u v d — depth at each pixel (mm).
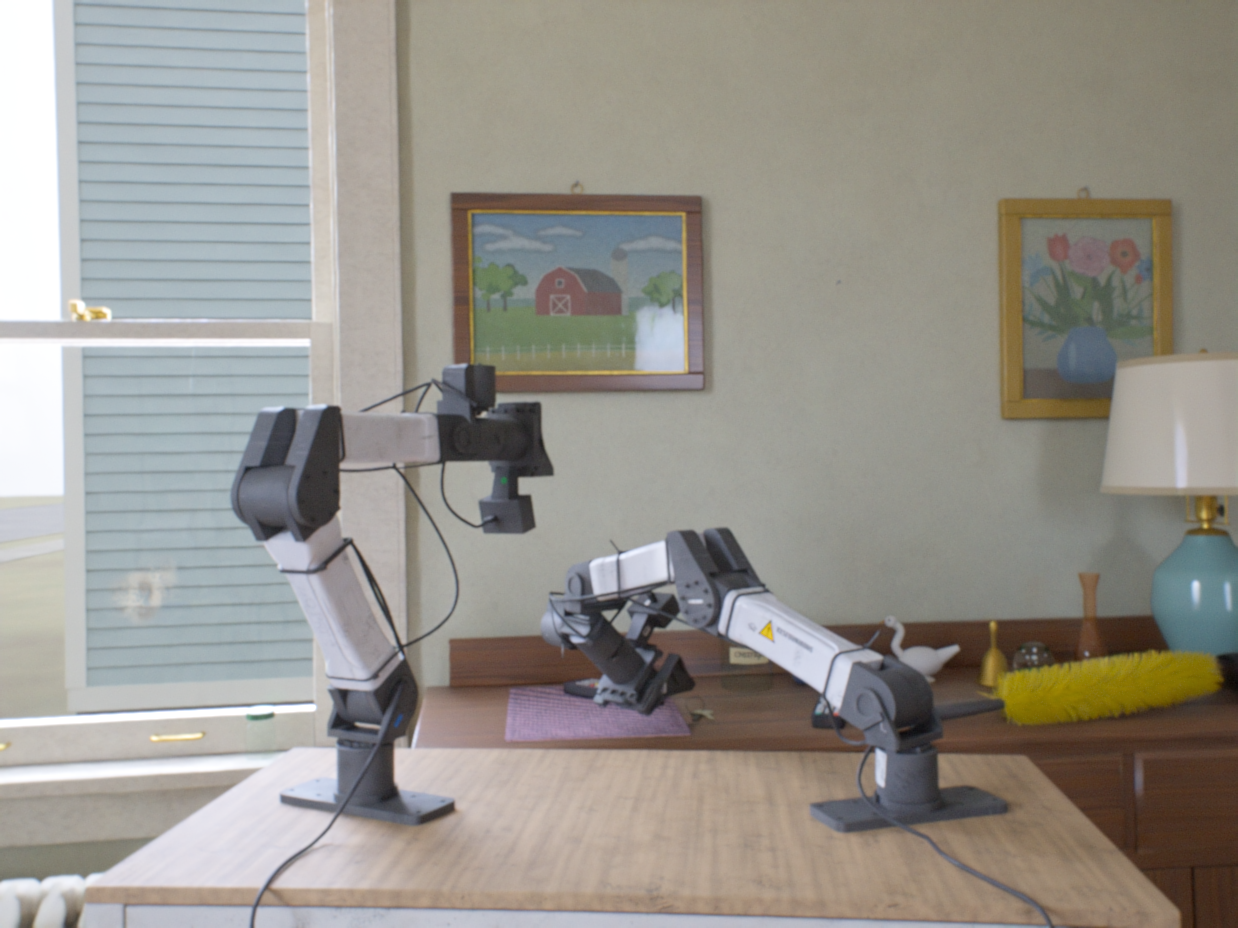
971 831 1120
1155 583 1963
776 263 2112
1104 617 2130
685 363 2071
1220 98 2225
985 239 2164
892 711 1154
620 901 971
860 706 1177
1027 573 2171
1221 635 1882
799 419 2116
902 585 2140
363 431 1208
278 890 1002
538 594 2053
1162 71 2210
